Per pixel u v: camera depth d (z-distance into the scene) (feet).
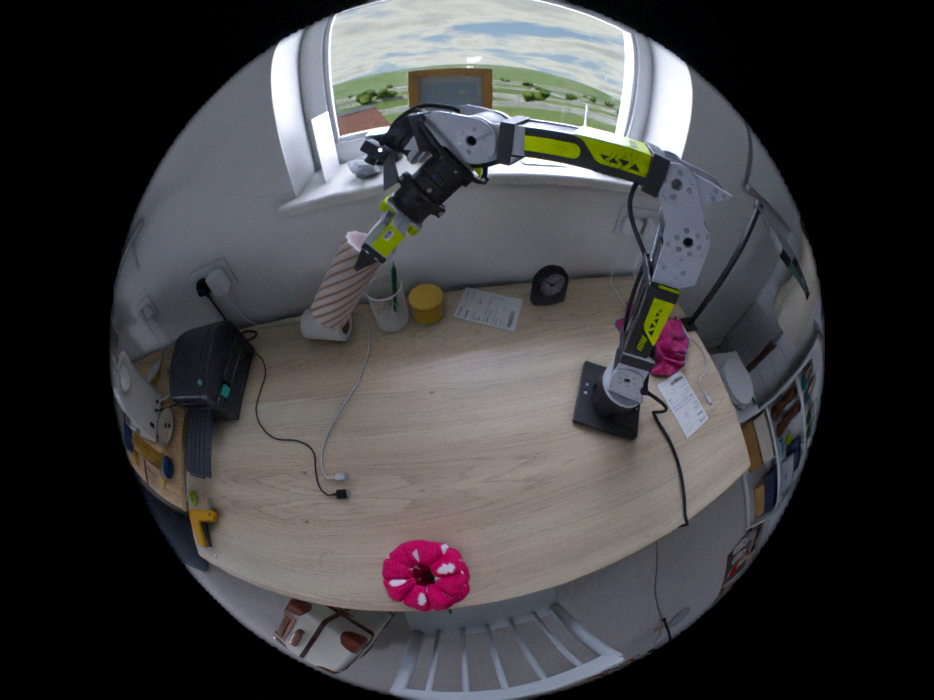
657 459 1.509
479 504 1.417
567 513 1.369
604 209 1.910
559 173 1.558
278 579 1.009
